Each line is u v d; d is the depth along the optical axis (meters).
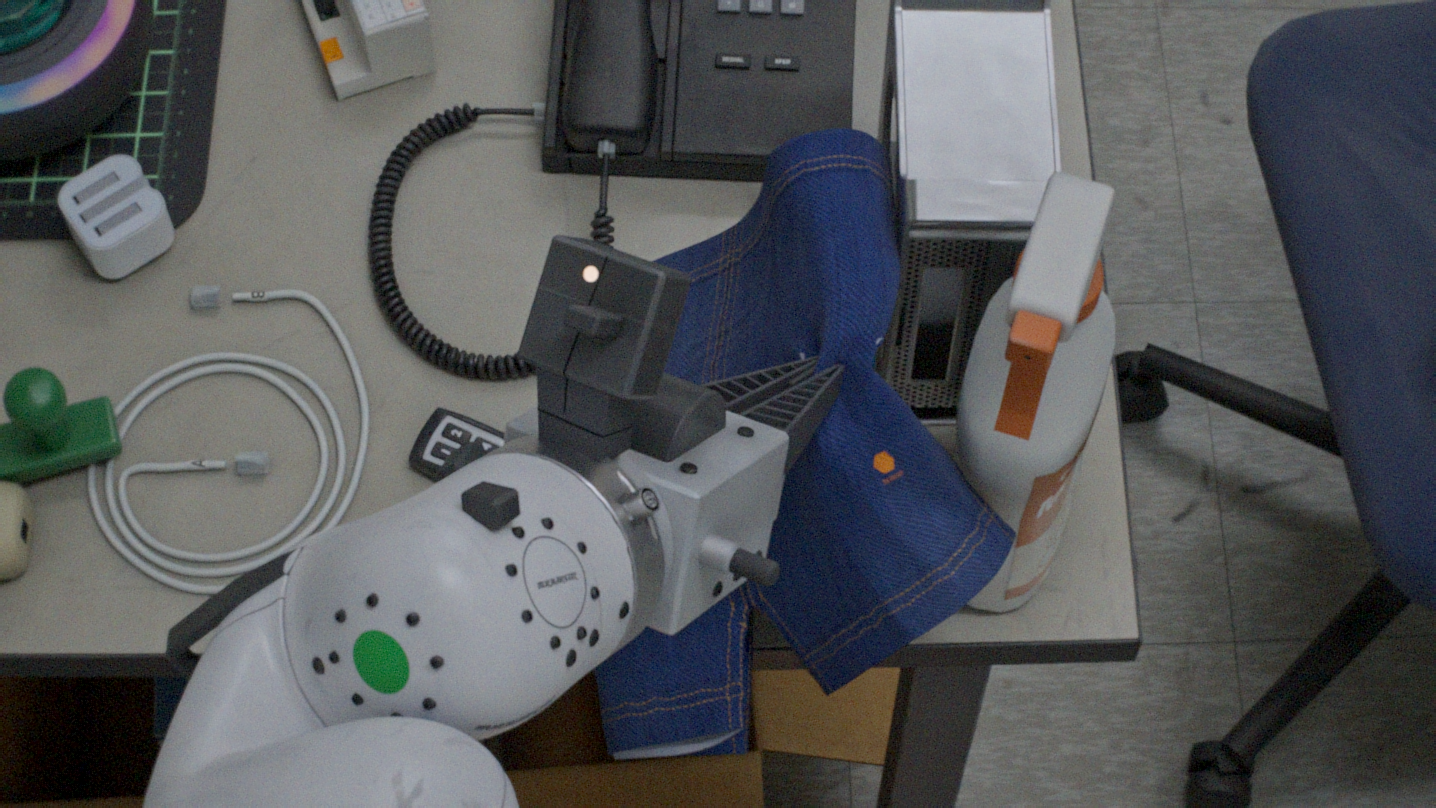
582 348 0.807
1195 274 2.082
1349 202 1.573
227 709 0.768
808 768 1.885
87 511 1.166
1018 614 1.141
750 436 0.883
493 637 0.751
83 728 1.887
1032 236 0.918
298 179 1.250
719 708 1.086
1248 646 1.928
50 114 1.200
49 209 1.239
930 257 1.053
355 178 1.250
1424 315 1.536
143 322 1.213
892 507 1.014
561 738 1.892
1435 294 1.543
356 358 1.203
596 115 1.209
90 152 1.255
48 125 1.204
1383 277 1.547
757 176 1.242
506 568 0.758
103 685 1.911
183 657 0.820
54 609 1.143
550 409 0.821
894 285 1.028
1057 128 1.061
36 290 1.222
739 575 0.850
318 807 0.694
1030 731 1.897
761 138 1.226
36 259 1.230
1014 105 1.066
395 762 0.703
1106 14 2.205
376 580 0.755
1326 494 1.987
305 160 1.256
